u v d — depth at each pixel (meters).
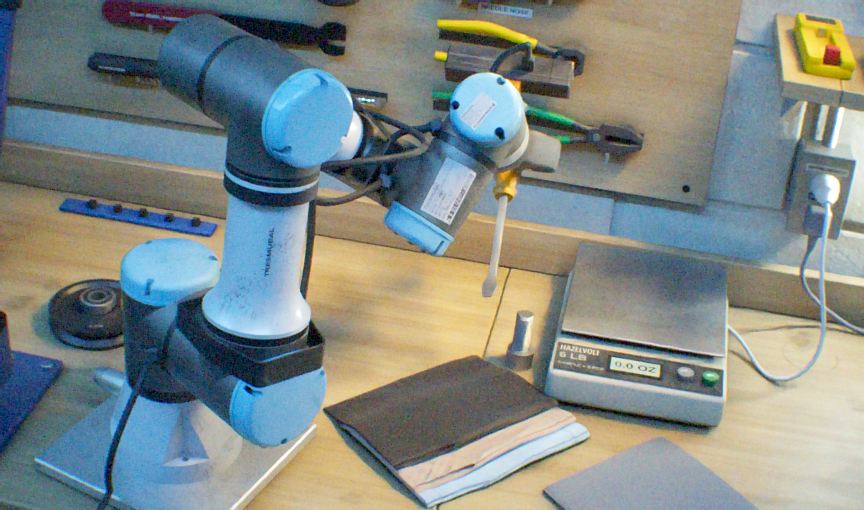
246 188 0.999
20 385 1.314
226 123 1.007
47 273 1.526
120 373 1.254
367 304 1.529
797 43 1.341
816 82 1.258
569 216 1.611
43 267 1.536
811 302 1.569
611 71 1.493
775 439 1.364
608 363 1.378
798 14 1.364
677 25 1.451
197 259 1.159
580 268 1.523
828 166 1.461
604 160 1.509
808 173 1.470
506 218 1.612
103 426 1.265
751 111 1.500
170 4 1.556
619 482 1.272
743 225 1.573
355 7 1.515
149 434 1.186
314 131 0.975
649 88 1.494
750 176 1.539
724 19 1.437
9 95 1.662
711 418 1.354
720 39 1.449
